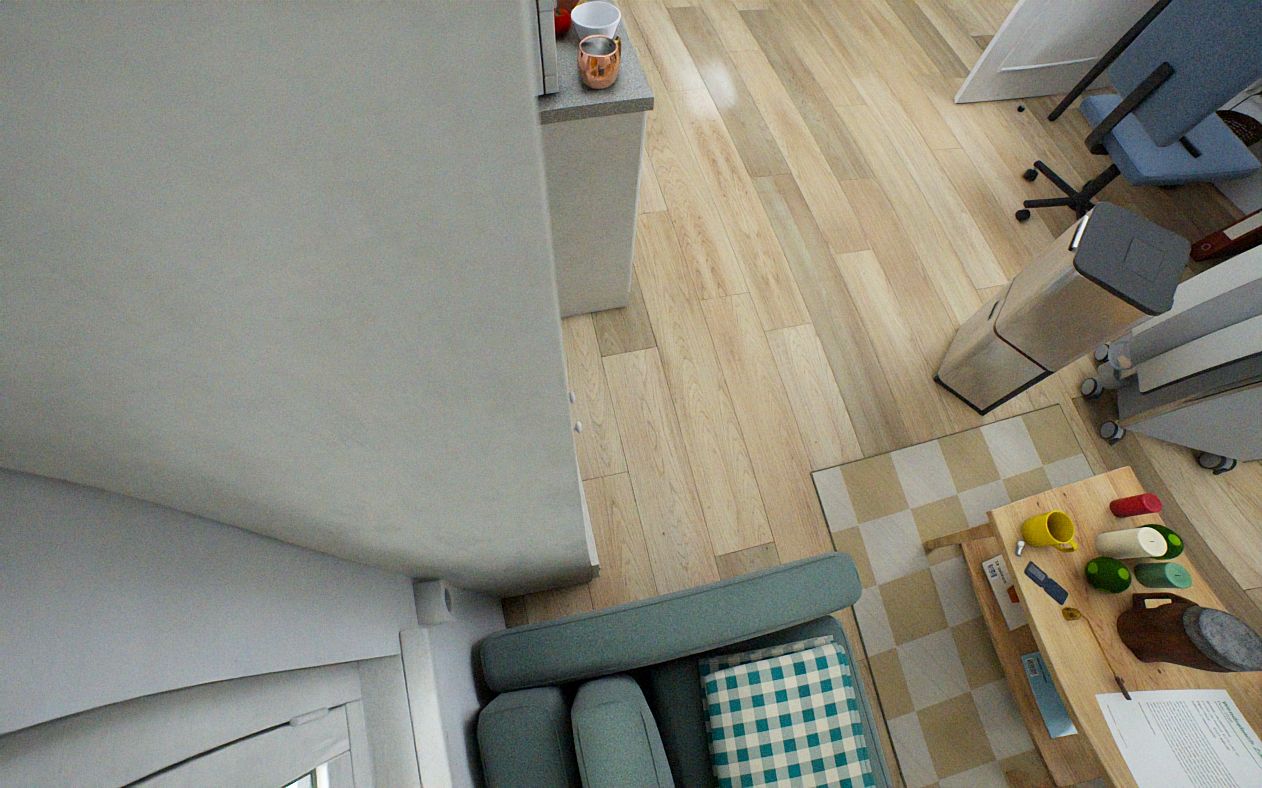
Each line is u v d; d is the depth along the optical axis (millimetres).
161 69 95
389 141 125
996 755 1430
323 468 314
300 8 91
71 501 257
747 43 2651
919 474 1774
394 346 211
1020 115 2541
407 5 96
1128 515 1278
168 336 168
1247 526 1724
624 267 1777
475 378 251
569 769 847
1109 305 1247
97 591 261
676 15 2731
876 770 1076
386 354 215
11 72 91
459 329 211
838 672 1063
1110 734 1108
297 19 93
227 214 131
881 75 2602
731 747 1005
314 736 528
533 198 156
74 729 293
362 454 306
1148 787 1072
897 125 2451
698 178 2254
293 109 110
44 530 241
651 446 1803
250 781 417
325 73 105
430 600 810
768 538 1693
